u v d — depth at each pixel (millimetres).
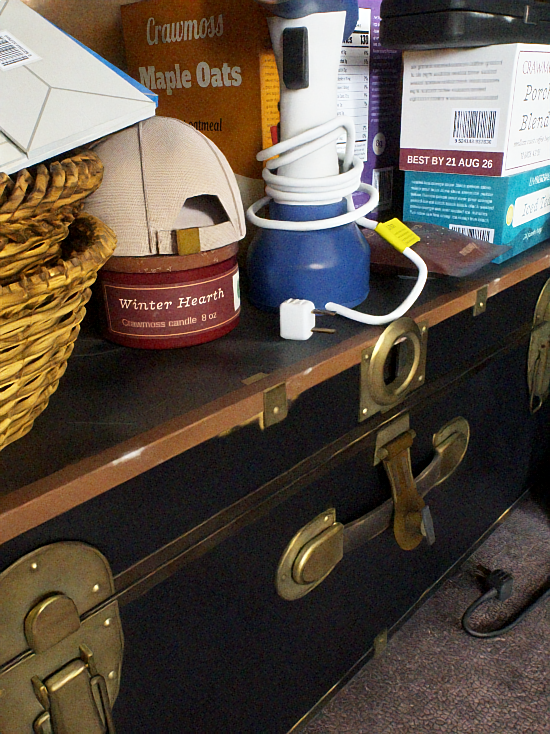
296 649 451
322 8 390
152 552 317
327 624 474
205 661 375
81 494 274
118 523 295
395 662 548
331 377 389
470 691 520
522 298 577
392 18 485
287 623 432
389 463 460
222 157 403
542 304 610
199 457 323
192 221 390
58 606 267
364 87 626
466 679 530
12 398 266
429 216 599
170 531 322
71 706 289
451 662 546
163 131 374
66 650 289
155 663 342
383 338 415
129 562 307
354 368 405
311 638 462
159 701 354
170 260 374
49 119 287
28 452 293
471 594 618
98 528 287
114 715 330
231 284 413
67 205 257
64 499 268
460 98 538
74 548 277
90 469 277
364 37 607
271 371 368
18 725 281
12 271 253
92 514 283
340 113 614
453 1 452
